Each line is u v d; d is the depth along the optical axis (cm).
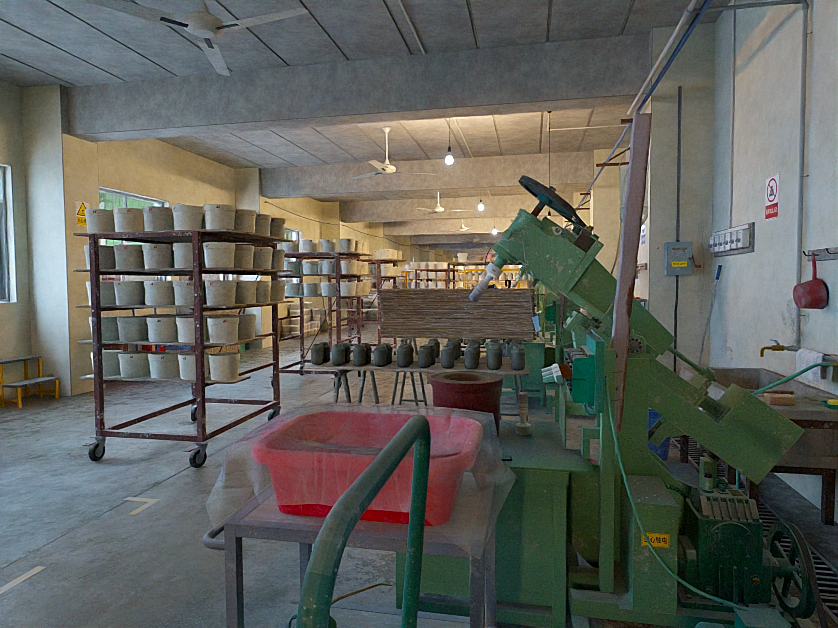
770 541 170.2
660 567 155.4
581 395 160.9
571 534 194.4
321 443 160.0
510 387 517.4
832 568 221.6
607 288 191.9
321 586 45.6
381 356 276.0
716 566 157.3
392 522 125.0
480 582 114.5
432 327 430.1
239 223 373.7
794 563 158.0
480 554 114.3
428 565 177.1
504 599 172.8
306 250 614.8
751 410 178.6
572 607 163.5
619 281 165.2
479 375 210.5
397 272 835.6
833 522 259.9
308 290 616.2
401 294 433.2
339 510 50.8
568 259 188.8
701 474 193.2
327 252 607.1
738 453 180.0
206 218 352.5
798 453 259.7
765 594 156.1
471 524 124.7
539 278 191.1
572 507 193.9
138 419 399.4
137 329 368.8
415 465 92.3
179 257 356.1
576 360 160.7
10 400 523.5
